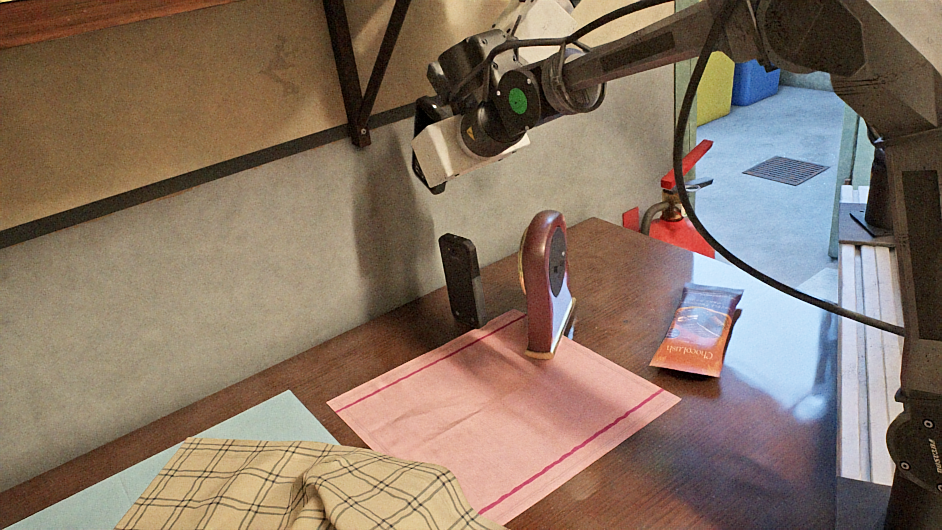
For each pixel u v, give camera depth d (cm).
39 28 47.2
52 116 73.5
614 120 122.6
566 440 76.2
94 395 84.7
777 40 43.3
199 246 86.7
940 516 48.6
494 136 70.8
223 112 83.6
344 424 83.4
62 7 47.6
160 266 84.7
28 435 81.7
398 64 95.1
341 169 94.8
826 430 72.7
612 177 126.7
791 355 84.1
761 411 76.4
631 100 123.5
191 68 80.0
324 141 92.1
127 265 82.4
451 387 86.8
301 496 69.7
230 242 88.9
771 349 85.5
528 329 88.3
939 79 39.0
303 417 85.4
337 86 90.9
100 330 82.8
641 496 68.3
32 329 78.5
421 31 95.6
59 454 84.4
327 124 91.7
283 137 88.8
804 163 319.9
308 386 90.9
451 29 98.2
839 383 74.6
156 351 87.5
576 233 119.6
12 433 80.6
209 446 82.5
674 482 69.3
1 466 80.9
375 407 85.3
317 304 99.0
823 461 69.2
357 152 95.4
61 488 79.7
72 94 73.9
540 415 80.3
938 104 39.5
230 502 73.2
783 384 79.7
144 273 83.8
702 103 376.5
